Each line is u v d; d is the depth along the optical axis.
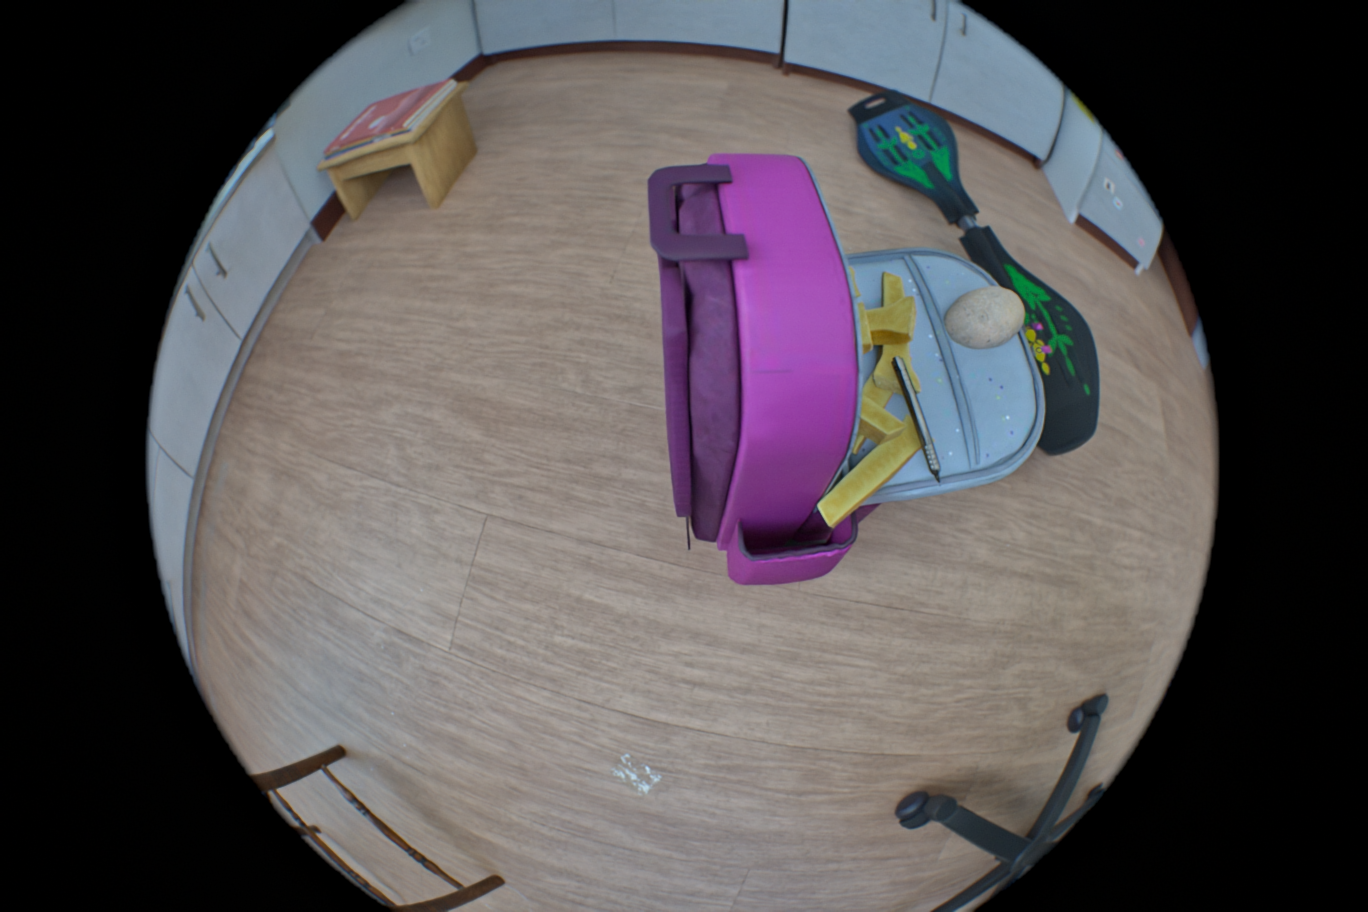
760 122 0.973
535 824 0.519
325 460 0.698
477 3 0.842
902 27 0.751
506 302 0.790
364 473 0.690
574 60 1.138
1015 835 0.376
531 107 1.026
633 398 0.725
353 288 0.824
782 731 0.570
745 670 0.599
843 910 0.450
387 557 0.645
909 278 0.529
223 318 0.630
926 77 0.895
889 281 0.521
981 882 0.354
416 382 0.742
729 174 0.332
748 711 0.581
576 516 0.668
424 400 0.730
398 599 0.625
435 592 0.630
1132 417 0.720
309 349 0.778
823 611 0.623
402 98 0.721
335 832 0.455
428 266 0.829
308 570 0.633
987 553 0.641
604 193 0.878
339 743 0.537
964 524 0.657
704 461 0.407
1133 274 0.890
